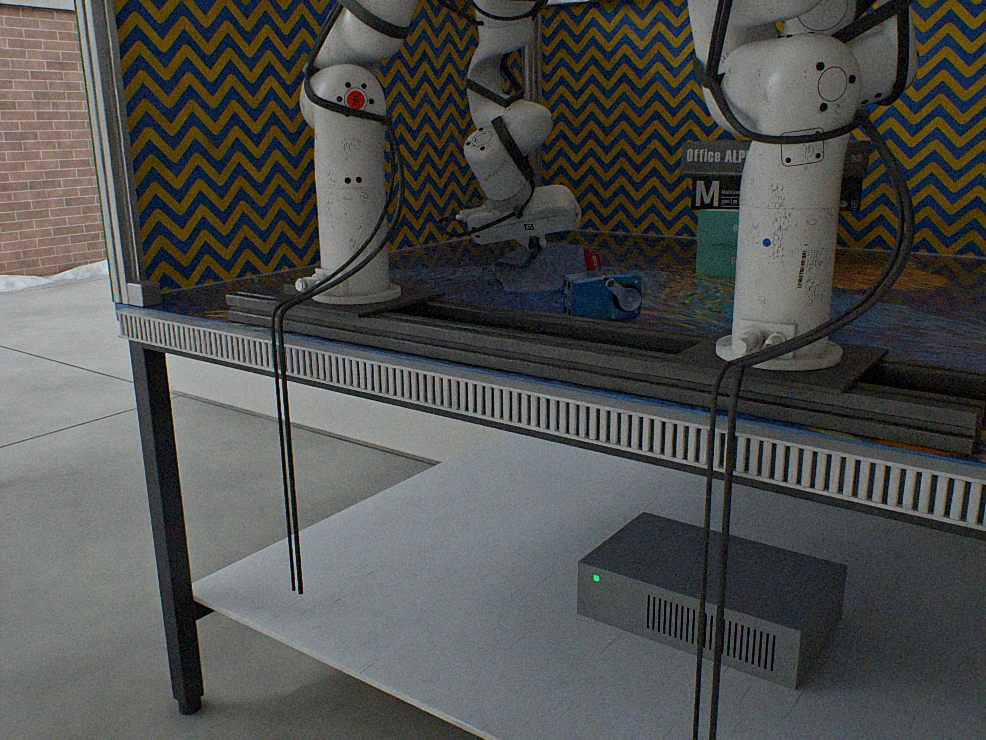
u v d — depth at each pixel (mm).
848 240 1978
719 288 1545
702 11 893
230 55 1602
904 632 1501
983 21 1739
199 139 1575
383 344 1156
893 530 1871
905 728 1265
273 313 1171
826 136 811
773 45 837
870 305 776
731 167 1670
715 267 1664
